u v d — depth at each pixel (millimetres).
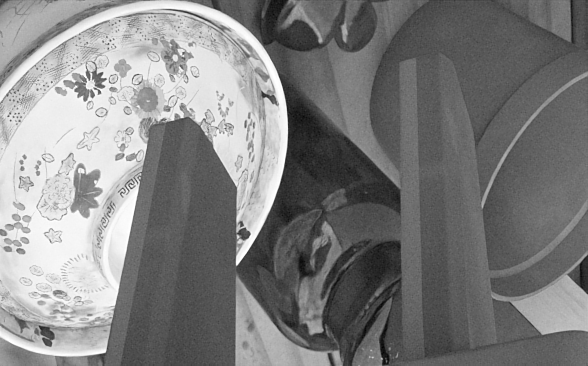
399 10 488
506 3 533
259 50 347
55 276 327
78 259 323
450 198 156
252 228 389
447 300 144
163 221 171
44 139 307
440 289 145
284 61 459
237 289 514
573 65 439
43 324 354
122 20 315
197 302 171
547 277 507
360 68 491
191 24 331
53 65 307
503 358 123
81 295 335
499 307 594
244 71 351
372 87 502
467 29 474
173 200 173
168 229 169
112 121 312
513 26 473
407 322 143
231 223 193
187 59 327
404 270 149
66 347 361
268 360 557
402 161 162
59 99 307
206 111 332
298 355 571
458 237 152
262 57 350
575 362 121
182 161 179
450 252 149
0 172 309
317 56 470
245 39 342
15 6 323
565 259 513
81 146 310
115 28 314
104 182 314
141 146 317
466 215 160
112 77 312
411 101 170
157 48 320
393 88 487
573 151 523
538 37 465
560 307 598
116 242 331
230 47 345
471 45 466
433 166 160
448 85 171
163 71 321
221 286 183
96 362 476
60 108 307
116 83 312
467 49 465
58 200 312
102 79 311
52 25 310
